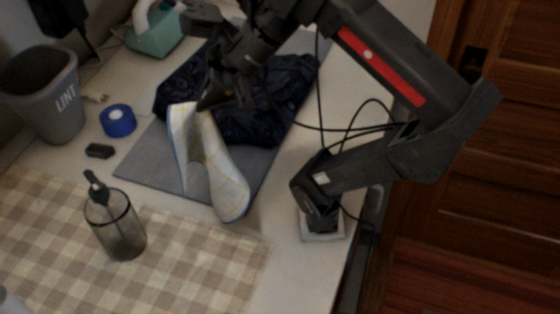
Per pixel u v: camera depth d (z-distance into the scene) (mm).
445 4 1080
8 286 820
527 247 1735
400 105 1446
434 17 1112
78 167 992
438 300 1792
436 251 1924
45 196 945
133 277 823
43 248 867
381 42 502
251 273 821
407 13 1216
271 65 1153
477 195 1642
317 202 781
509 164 1473
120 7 1358
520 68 1225
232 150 1000
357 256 1923
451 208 1739
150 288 809
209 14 568
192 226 887
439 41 1153
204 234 875
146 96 1127
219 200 780
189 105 663
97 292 806
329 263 830
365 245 1955
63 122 991
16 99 883
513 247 1762
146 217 904
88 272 832
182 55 1229
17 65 967
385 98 1098
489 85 525
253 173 957
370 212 1564
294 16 544
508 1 1108
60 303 796
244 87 593
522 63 1222
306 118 1064
